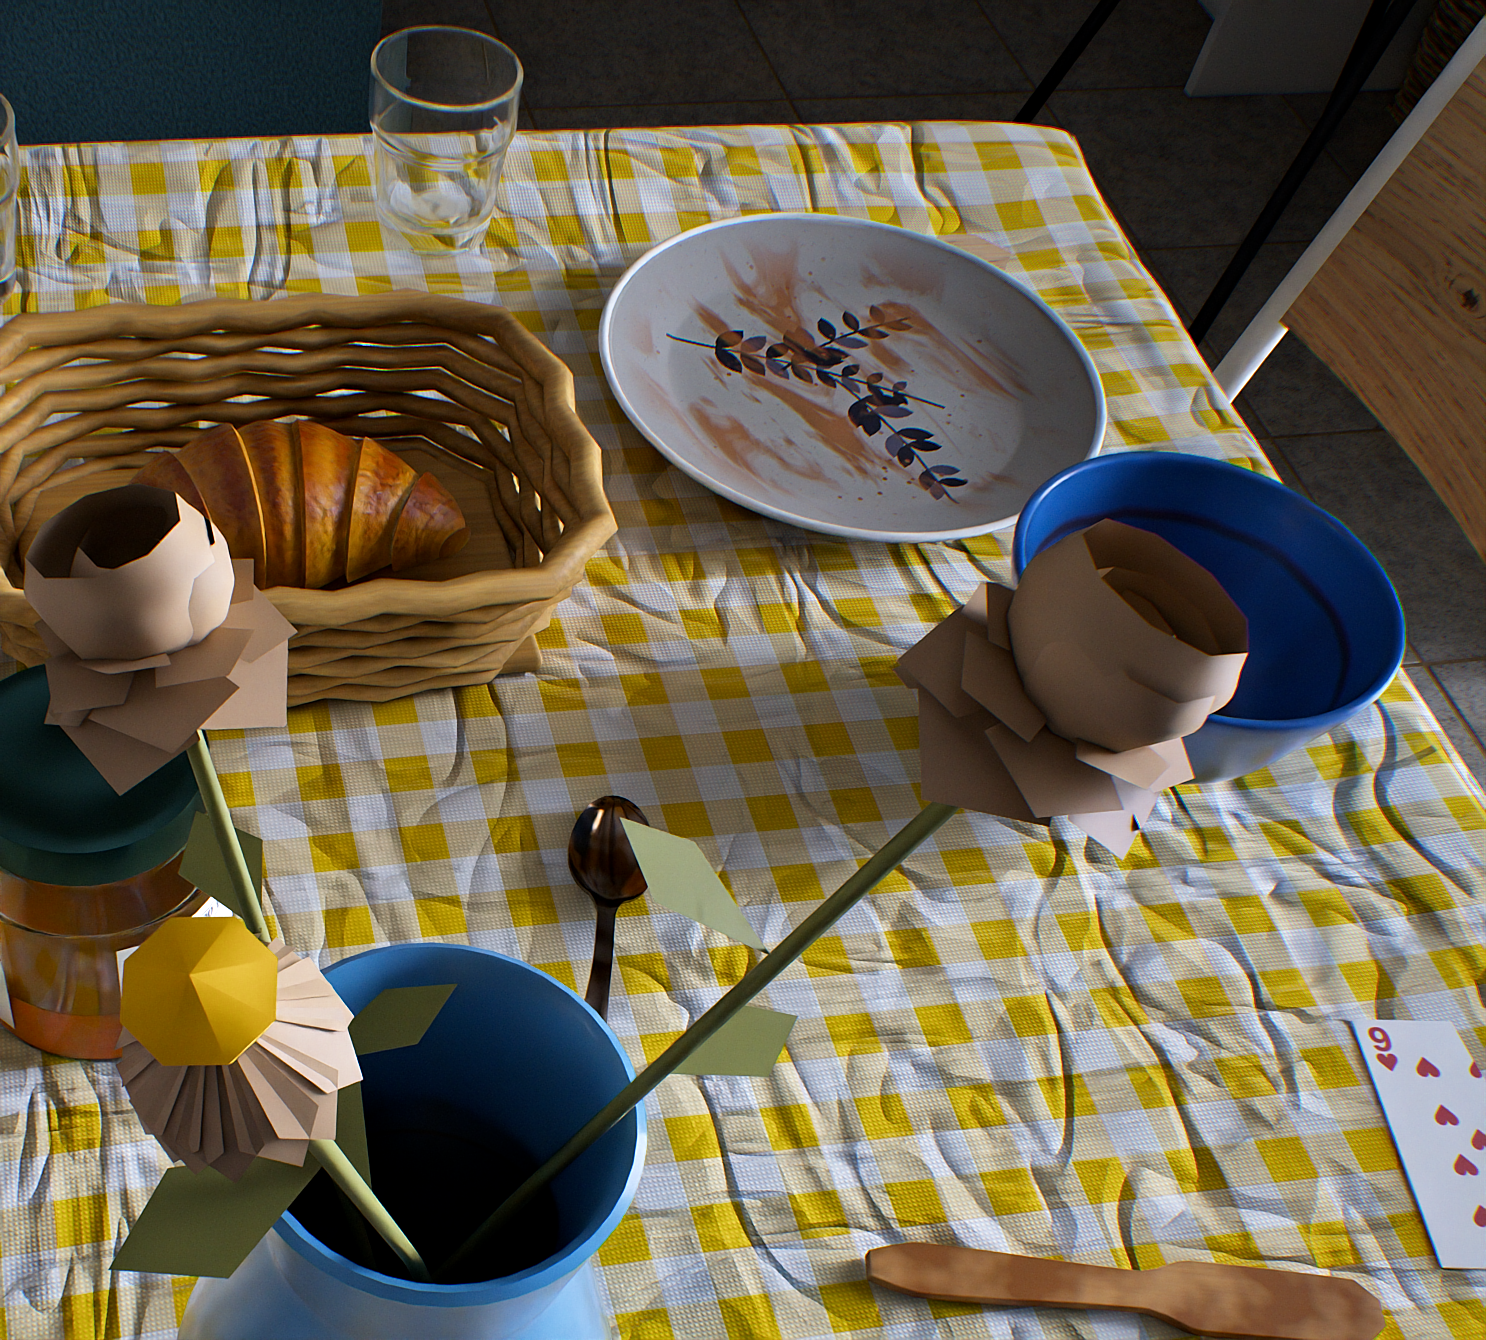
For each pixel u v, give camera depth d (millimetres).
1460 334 924
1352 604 613
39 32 1835
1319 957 605
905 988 583
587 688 647
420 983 348
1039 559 223
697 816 617
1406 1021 591
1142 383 770
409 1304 304
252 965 151
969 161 848
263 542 610
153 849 475
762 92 2279
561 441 633
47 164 783
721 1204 533
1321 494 1920
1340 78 2242
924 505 703
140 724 264
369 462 624
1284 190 1834
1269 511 630
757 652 664
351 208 793
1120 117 2315
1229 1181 552
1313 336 998
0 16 1814
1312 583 626
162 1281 505
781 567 691
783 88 2291
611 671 653
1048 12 2452
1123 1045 578
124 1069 164
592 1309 380
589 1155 343
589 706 642
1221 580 648
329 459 620
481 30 2308
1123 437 751
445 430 693
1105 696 217
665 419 713
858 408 737
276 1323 355
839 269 786
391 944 577
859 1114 555
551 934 584
